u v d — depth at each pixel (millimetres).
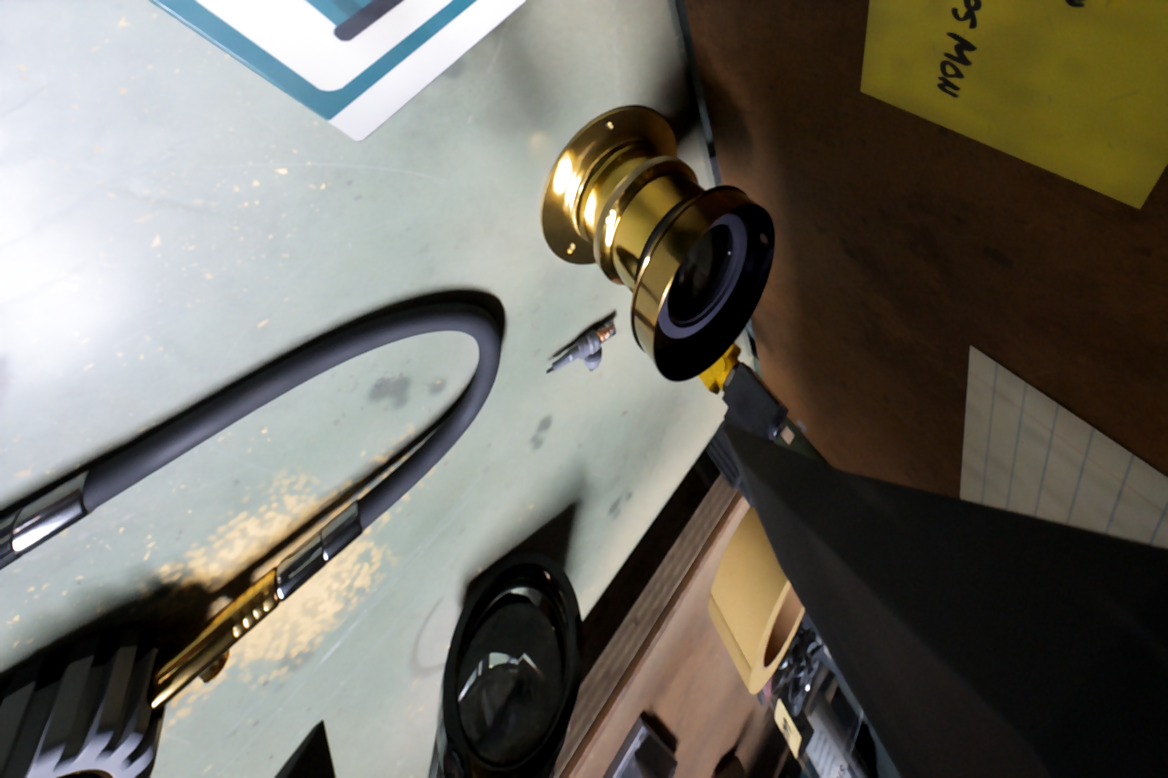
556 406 262
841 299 246
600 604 373
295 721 193
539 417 255
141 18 127
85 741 127
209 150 142
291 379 159
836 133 195
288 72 94
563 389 264
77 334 130
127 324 136
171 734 163
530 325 239
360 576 200
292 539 179
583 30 228
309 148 159
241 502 165
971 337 180
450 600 236
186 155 138
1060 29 112
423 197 189
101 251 130
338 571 193
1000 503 207
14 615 131
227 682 172
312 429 176
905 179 174
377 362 189
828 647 63
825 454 359
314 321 170
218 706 172
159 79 132
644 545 398
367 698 214
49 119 120
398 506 207
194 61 136
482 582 243
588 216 225
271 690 184
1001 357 172
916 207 175
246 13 88
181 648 150
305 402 173
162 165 135
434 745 212
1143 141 108
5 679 133
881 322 225
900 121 165
